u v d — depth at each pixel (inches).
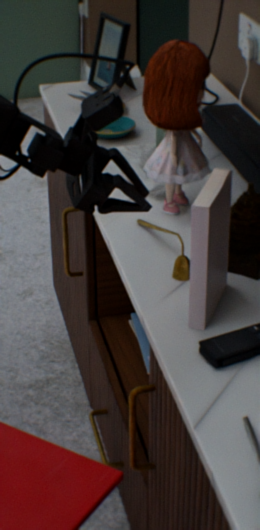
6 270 112.59
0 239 119.91
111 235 59.16
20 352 96.93
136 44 169.19
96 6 158.71
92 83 85.70
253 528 36.28
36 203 129.55
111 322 73.49
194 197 64.17
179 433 45.93
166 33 166.67
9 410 88.19
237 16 82.99
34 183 135.70
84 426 86.00
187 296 52.37
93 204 44.69
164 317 50.43
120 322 73.48
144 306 51.46
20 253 116.45
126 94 84.23
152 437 53.20
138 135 74.89
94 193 43.70
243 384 44.91
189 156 59.20
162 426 49.66
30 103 167.83
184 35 167.63
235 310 50.99
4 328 101.07
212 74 92.79
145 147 72.51
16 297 106.91
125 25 80.02
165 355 47.21
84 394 90.40
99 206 45.82
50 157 44.08
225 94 84.08
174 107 56.27
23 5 161.67
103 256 71.58
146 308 51.27
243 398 43.92
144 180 66.81
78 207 44.14
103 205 46.15
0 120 41.16
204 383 45.03
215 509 40.43
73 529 37.25
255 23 77.86
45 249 117.34
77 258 75.99
